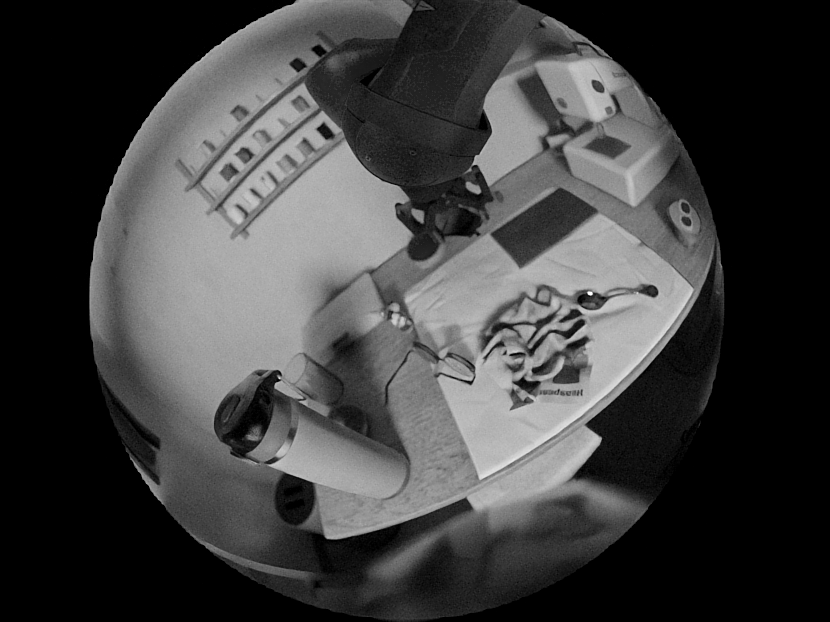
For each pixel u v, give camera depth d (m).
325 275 0.770
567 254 0.443
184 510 0.551
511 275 0.490
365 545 0.893
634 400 0.787
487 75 0.124
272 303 0.772
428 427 0.408
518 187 0.629
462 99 0.142
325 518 0.384
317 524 0.798
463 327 0.484
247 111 0.482
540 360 0.353
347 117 0.180
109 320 0.589
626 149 0.369
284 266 0.724
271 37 0.370
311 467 0.257
